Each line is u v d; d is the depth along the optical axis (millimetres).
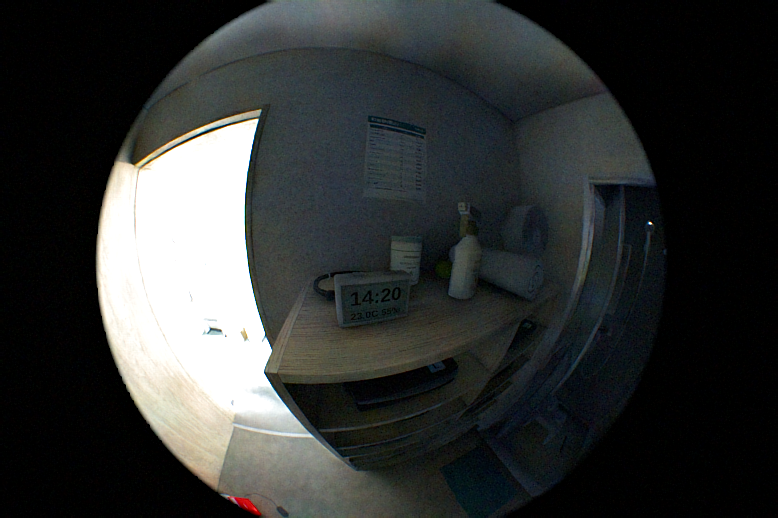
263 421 623
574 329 435
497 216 583
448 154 454
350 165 386
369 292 199
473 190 515
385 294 209
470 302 282
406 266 361
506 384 474
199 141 225
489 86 323
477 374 279
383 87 330
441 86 369
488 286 370
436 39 160
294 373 112
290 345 149
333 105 316
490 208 560
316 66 239
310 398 179
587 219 276
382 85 327
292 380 112
